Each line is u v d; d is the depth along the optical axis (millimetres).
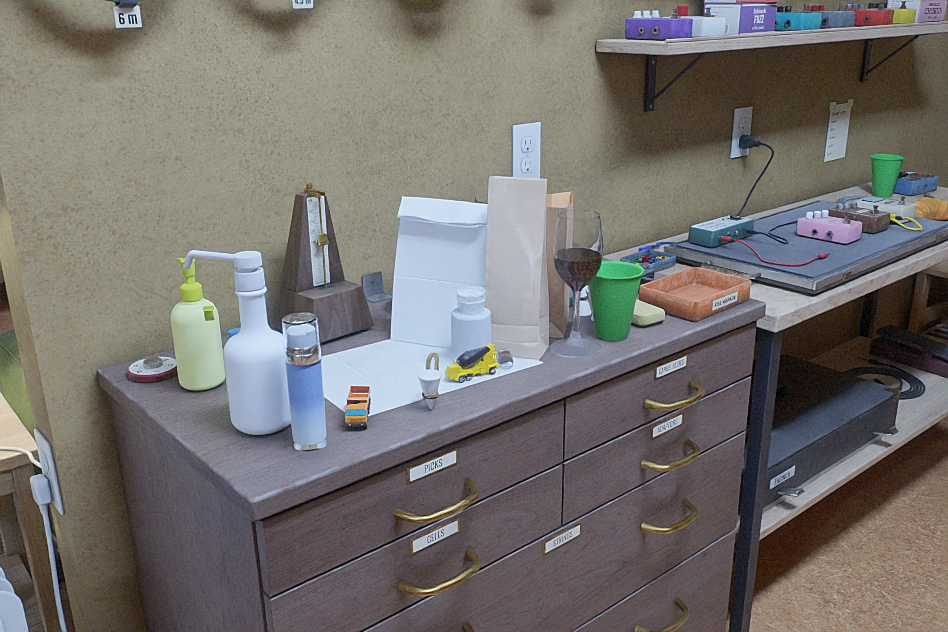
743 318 1460
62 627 1363
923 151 2795
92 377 1267
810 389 2157
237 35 1277
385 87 1460
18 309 1228
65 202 1184
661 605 1540
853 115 2459
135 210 1246
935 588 2083
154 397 1167
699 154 2052
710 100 2028
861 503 2429
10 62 1100
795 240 1880
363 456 1014
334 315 1338
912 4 2293
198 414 1119
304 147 1392
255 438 1057
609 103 1814
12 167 1132
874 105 2521
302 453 1021
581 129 1781
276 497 946
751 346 1514
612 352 1295
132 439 1238
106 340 1267
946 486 2507
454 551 1161
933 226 1977
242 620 1063
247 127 1323
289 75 1345
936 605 2026
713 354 1444
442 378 1213
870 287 1750
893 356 2571
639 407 1347
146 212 1257
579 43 1717
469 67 1561
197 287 1151
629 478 1378
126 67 1190
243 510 948
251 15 1283
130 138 1217
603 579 1403
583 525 1331
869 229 1915
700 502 1536
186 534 1151
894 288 2913
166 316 1316
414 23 1465
